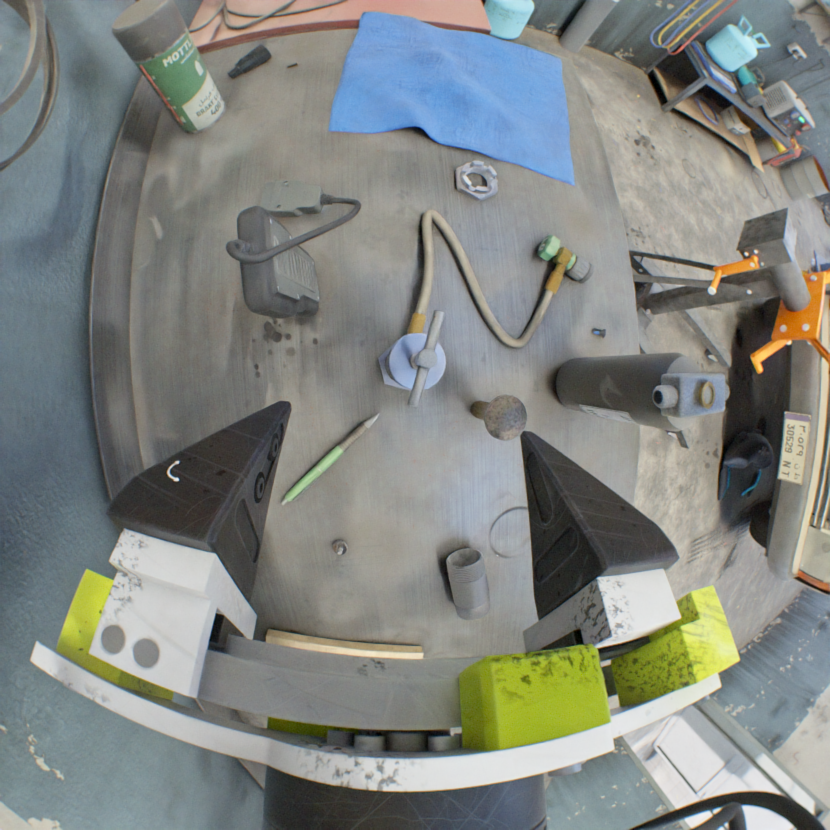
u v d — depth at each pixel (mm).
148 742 182
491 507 380
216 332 318
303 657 58
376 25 280
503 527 385
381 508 363
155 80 167
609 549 65
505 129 318
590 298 367
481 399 363
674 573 1600
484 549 385
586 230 356
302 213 307
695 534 1586
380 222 327
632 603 58
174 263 300
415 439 359
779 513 1050
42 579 147
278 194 288
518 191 340
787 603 2204
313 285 295
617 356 279
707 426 1496
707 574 1675
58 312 194
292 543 355
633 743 1974
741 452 1415
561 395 355
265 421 92
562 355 370
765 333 1526
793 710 965
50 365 190
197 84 205
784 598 2141
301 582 361
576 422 382
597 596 61
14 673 80
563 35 1045
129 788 115
